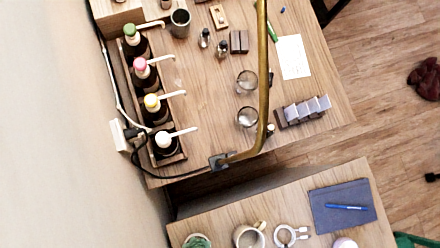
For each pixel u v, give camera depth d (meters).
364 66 1.922
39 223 0.237
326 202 1.026
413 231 1.782
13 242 0.194
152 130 0.843
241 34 0.911
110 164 0.562
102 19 0.794
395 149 1.852
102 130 0.583
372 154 1.839
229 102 0.908
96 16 0.783
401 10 2.002
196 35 0.934
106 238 0.397
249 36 0.943
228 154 0.861
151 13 0.883
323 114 0.889
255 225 0.992
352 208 1.020
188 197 1.739
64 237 0.274
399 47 1.959
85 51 0.648
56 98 0.372
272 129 0.800
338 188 1.036
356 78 1.907
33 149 0.267
